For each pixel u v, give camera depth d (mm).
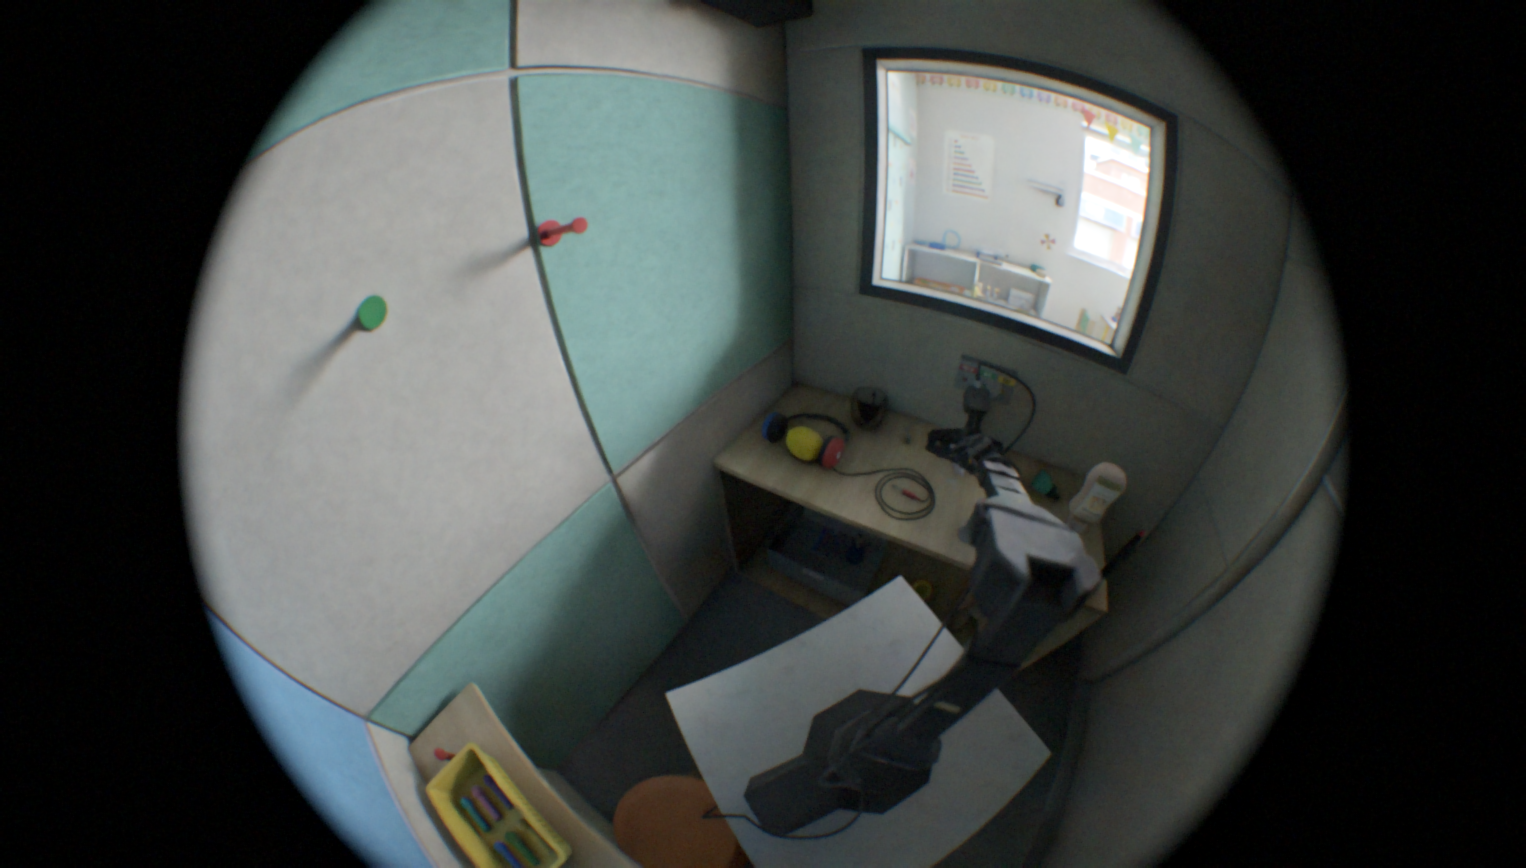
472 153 212
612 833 424
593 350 478
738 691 466
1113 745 349
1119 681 494
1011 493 300
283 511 113
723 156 537
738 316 764
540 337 395
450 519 333
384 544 245
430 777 177
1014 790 255
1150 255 368
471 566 369
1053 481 704
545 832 167
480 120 196
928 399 890
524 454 423
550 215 337
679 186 490
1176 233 288
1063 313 2213
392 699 218
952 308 722
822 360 1012
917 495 717
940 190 2270
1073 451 699
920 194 2385
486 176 242
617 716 752
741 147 562
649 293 532
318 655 121
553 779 508
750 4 289
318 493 160
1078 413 648
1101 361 554
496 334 338
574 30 201
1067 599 158
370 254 165
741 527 1054
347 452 194
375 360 209
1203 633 266
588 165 345
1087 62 198
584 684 637
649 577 768
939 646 495
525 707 479
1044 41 224
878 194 677
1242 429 280
